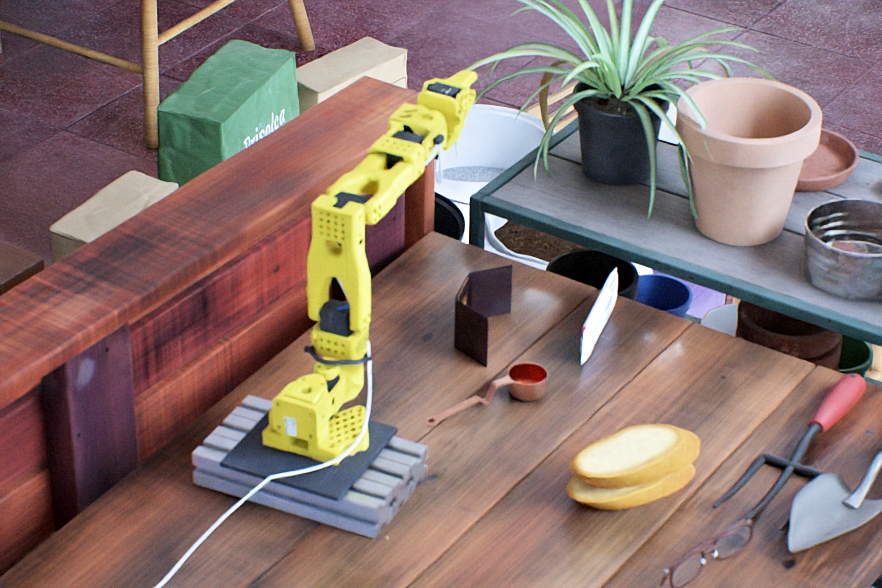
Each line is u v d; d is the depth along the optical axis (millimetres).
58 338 2380
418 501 2405
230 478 2408
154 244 2541
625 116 2835
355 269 2345
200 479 2418
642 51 2900
